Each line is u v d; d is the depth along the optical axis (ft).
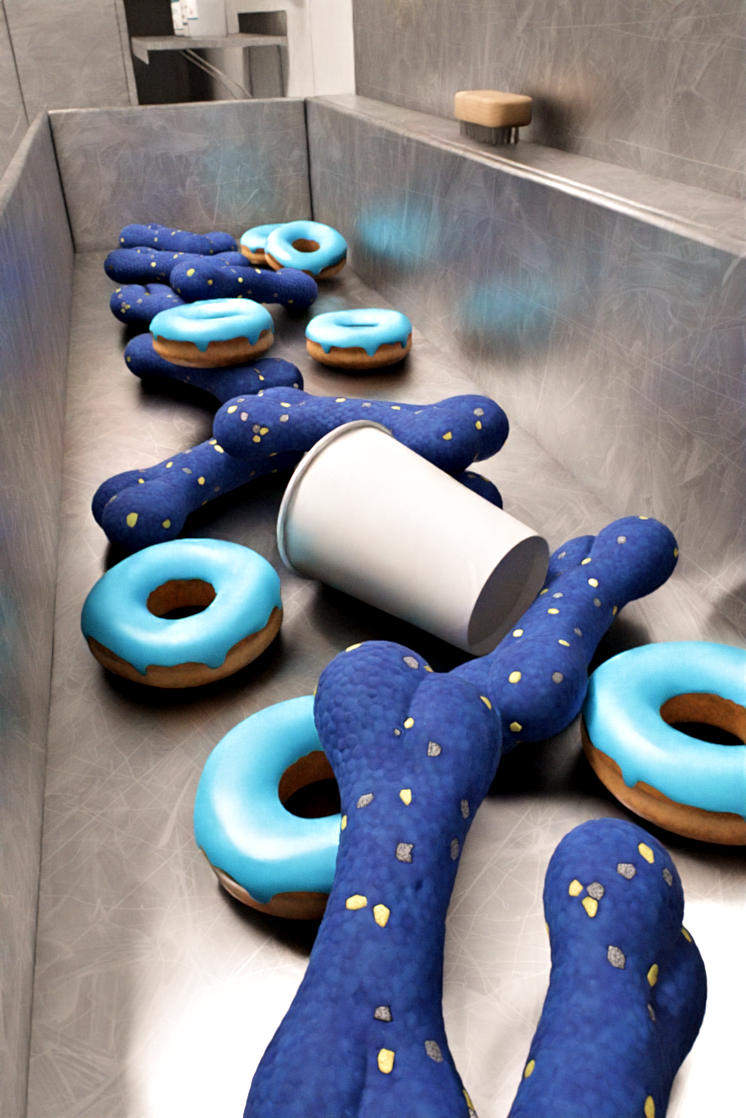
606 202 1.637
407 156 2.678
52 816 1.152
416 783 0.894
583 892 0.816
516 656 1.144
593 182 1.805
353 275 3.475
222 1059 0.877
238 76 7.403
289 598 1.566
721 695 1.189
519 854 1.078
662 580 1.416
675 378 1.507
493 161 2.102
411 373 2.517
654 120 1.837
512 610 1.467
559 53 2.166
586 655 1.219
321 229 3.459
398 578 1.350
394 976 0.774
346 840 0.874
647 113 1.856
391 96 3.471
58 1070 0.873
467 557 1.297
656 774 1.047
